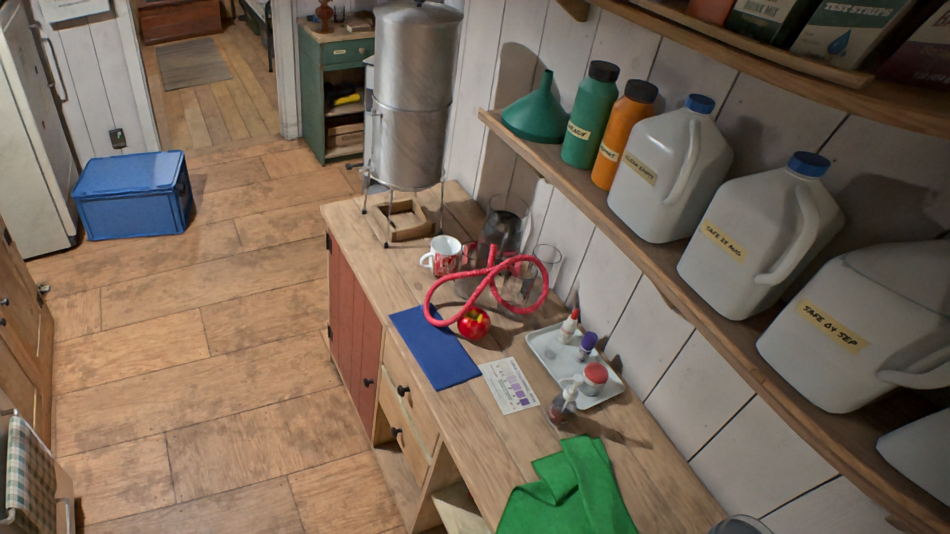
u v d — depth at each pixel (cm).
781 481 82.3
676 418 105.9
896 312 51.3
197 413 212.3
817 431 58.1
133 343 238.9
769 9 60.3
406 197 174.2
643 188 83.4
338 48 283.8
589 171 103.0
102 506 183.7
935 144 56.5
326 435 204.2
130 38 282.3
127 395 218.8
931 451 51.8
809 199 58.6
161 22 518.2
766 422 83.4
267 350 234.4
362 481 190.3
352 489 188.2
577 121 97.7
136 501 185.5
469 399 118.9
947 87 49.1
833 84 52.6
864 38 53.5
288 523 179.7
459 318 127.8
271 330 242.5
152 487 189.5
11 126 226.2
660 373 108.5
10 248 206.8
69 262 280.6
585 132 97.6
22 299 211.3
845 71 51.7
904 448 53.8
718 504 96.4
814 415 60.6
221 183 328.4
